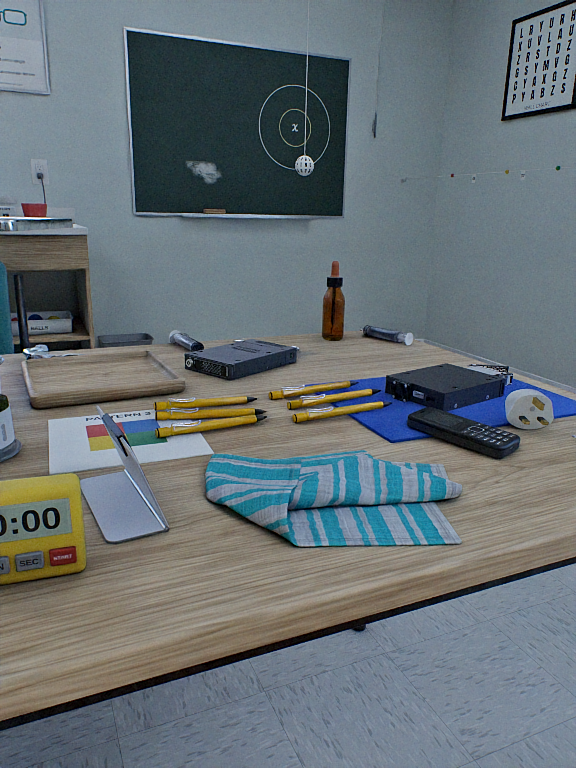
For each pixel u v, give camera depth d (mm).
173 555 433
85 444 629
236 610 375
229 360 895
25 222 1823
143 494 515
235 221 3438
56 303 3158
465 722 1193
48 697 327
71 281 3158
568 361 3091
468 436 636
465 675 1315
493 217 3482
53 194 3023
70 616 366
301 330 3802
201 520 483
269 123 3353
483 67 3440
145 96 3061
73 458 593
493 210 3476
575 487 556
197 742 1136
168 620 365
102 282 3234
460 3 3561
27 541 388
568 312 3062
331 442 652
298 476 539
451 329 3927
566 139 2972
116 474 557
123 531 459
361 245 3810
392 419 719
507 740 1155
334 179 3602
